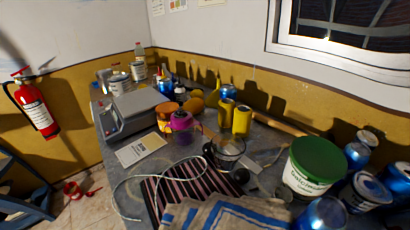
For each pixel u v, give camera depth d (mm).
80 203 1029
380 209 223
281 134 492
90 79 1034
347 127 379
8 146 774
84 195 1102
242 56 602
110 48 1041
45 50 743
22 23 632
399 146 275
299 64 439
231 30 589
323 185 235
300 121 509
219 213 260
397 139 274
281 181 340
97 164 1333
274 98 562
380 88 274
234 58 638
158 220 272
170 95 643
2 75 656
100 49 996
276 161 396
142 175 368
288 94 510
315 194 257
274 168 377
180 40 899
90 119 1147
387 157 298
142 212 287
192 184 346
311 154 274
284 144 435
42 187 985
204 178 360
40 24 675
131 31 1087
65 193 987
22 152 834
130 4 985
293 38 461
